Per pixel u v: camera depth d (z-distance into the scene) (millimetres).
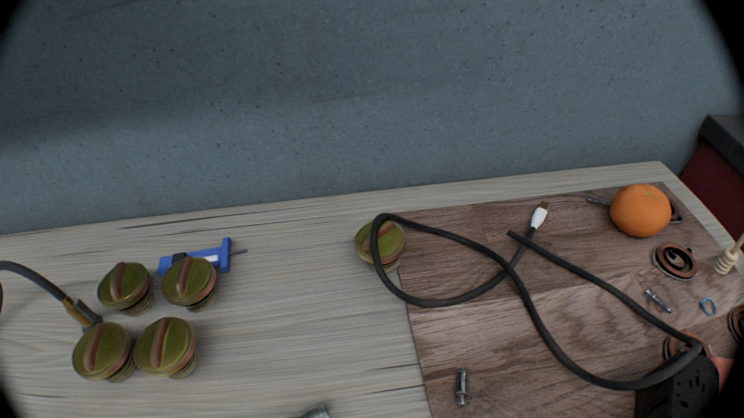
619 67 374
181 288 307
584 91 393
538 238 385
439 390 277
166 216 441
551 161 465
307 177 435
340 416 269
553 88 387
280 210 440
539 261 363
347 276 365
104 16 279
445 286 347
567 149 453
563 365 284
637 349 286
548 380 276
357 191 461
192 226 426
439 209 424
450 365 291
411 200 442
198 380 292
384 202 442
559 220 402
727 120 420
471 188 454
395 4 309
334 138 401
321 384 288
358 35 325
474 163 452
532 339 303
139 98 337
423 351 301
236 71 334
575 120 421
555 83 382
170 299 309
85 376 256
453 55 348
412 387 283
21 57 284
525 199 430
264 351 310
